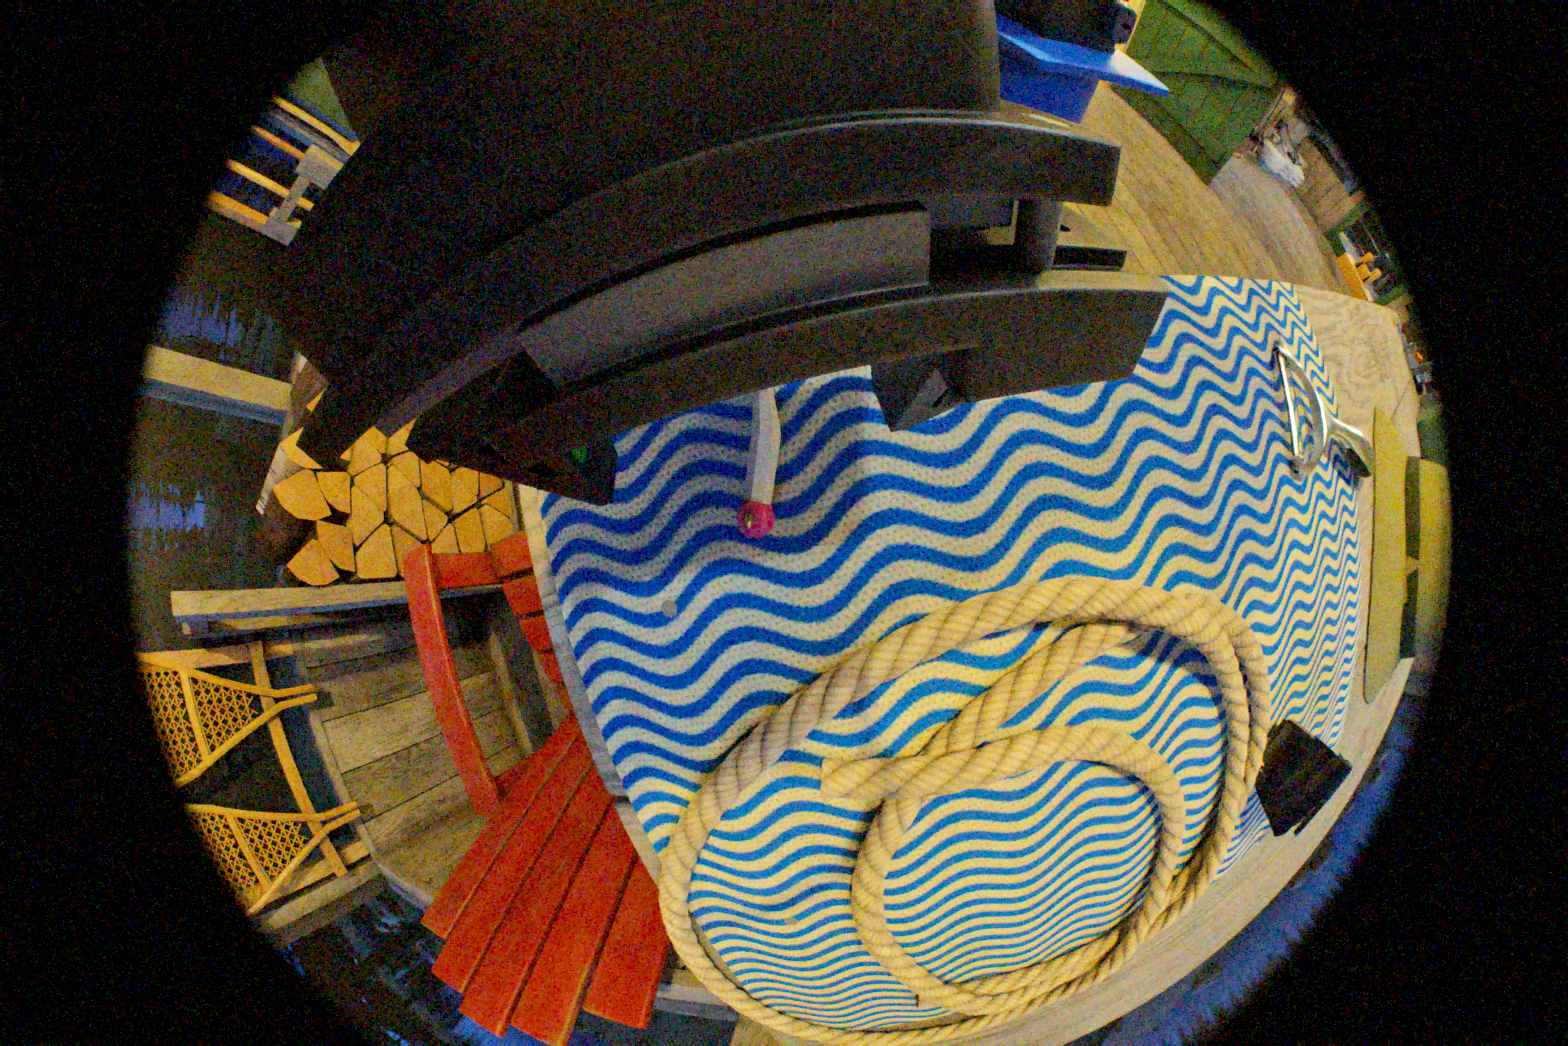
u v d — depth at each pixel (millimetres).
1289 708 78
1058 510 108
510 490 1094
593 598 128
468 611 1144
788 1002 110
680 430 125
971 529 112
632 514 127
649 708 123
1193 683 95
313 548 402
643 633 125
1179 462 100
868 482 116
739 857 117
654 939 285
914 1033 94
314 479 420
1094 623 97
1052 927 95
